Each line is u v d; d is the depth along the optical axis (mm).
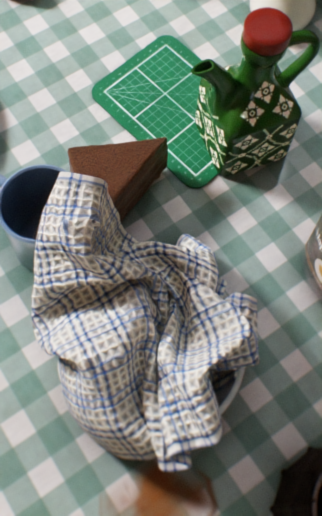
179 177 815
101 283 628
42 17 922
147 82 875
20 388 703
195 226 789
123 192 735
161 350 626
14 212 744
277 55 678
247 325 636
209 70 688
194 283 661
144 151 753
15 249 718
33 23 917
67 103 861
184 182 812
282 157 826
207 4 939
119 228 733
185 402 600
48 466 671
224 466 674
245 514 656
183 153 829
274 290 757
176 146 834
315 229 707
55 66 886
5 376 708
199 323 649
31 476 666
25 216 774
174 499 660
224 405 633
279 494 656
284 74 759
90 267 615
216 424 589
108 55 896
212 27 921
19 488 661
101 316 636
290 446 684
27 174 716
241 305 664
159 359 623
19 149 830
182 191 809
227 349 615
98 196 628
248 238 784
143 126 845
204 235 785
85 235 607
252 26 669
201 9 935
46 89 870
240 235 786
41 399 699
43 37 907
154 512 654
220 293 679
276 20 673
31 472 668
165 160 799
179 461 593
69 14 925
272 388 709
